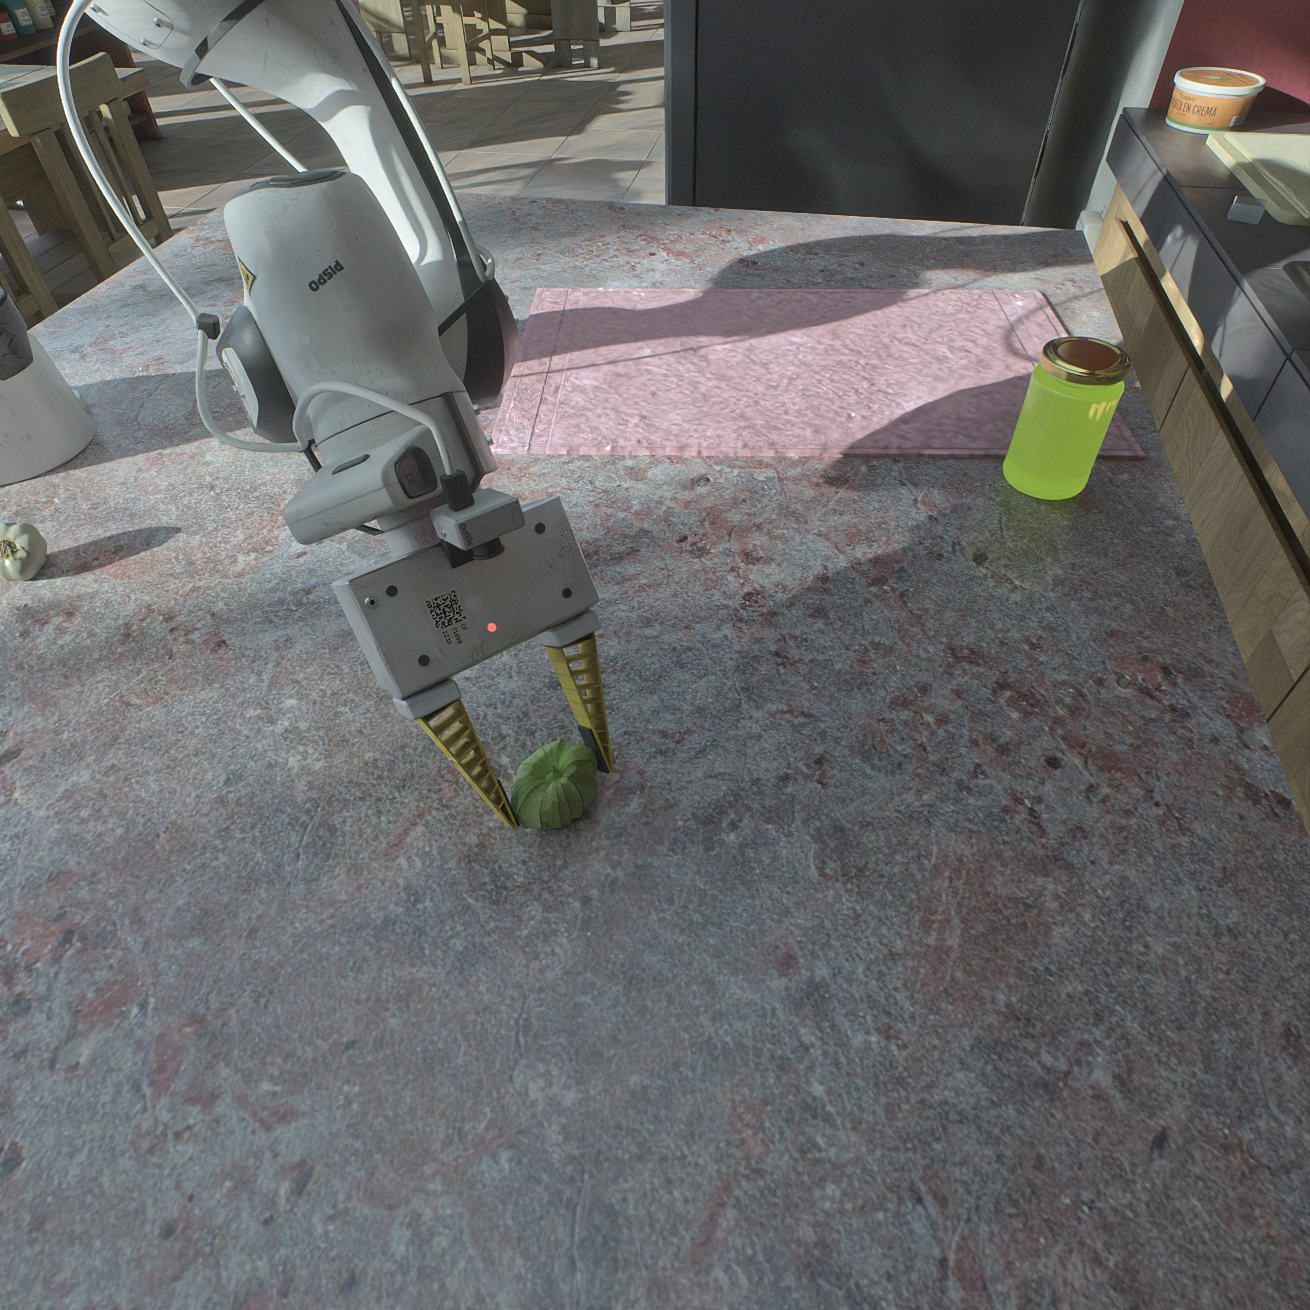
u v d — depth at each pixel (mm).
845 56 1481
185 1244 392
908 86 1496
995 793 560
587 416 881
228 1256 389
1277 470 872
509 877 521
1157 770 572
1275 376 840
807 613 680
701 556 730
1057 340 724
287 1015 464
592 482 807
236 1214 400
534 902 509
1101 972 477
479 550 444
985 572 712
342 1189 407
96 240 1957
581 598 521
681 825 545
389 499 411
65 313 1068
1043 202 1994
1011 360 956
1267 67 1328
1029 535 746
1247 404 887
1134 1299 375
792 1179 408
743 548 737
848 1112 428
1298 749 784
